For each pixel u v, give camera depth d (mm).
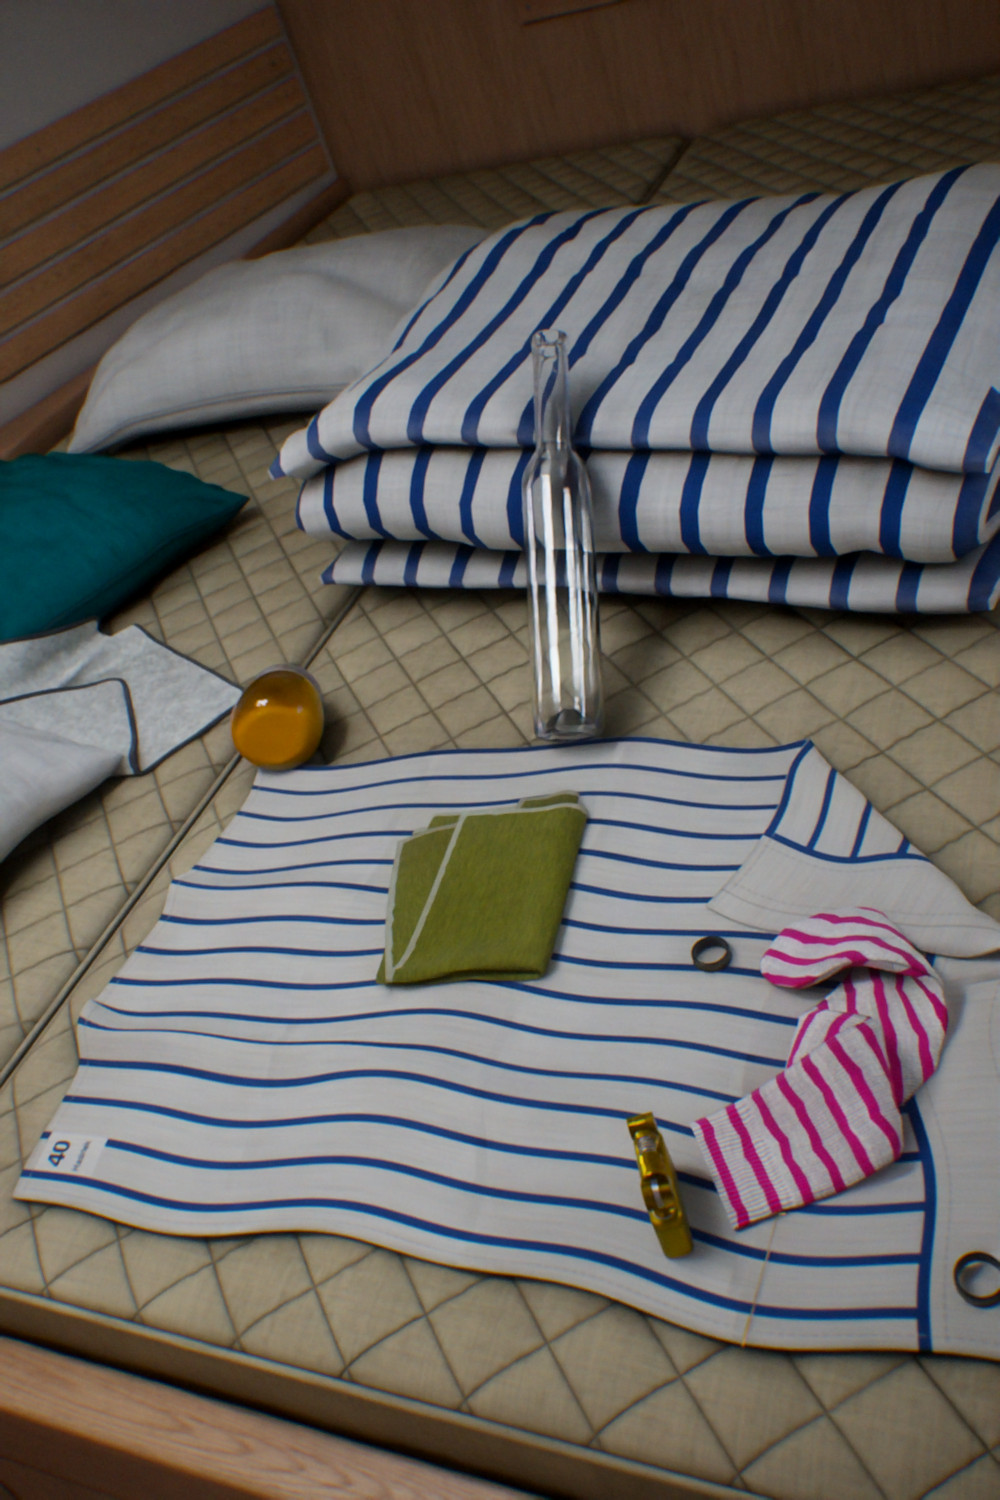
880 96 2067
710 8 2107
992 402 1002
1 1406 869
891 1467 635
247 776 1201
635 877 960
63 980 1081
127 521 1484
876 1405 656
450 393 1200
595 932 932
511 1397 715
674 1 2120
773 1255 721
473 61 2292
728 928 900
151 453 1827
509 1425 713
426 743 1159
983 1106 750
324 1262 805
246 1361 785
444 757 1126
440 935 963
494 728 1149
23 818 1167
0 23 2008
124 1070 959
